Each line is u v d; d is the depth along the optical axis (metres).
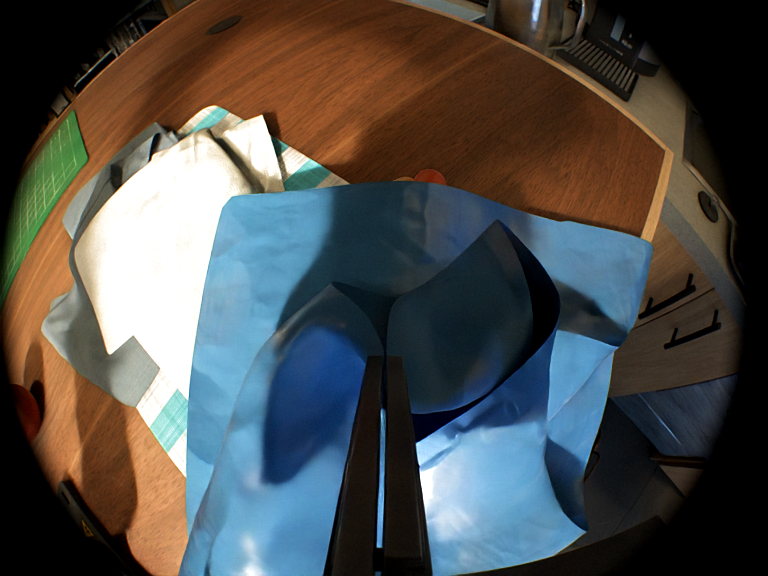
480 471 0.128
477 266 0.136
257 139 0.231
